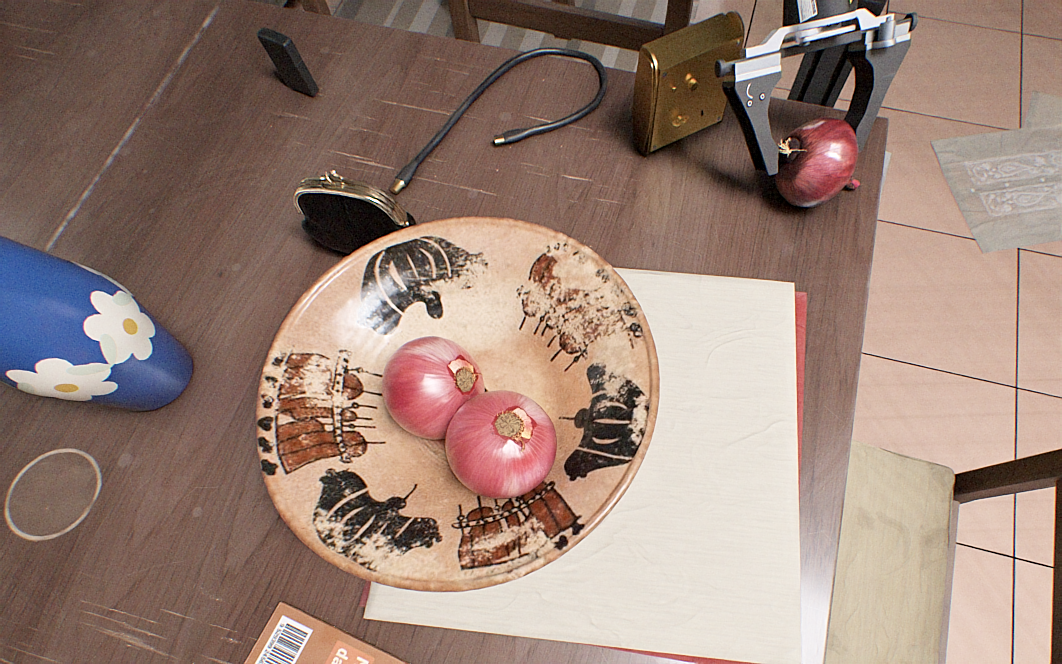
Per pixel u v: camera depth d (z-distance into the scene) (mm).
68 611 396
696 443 430
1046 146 1489
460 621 388
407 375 350
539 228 408
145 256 497
